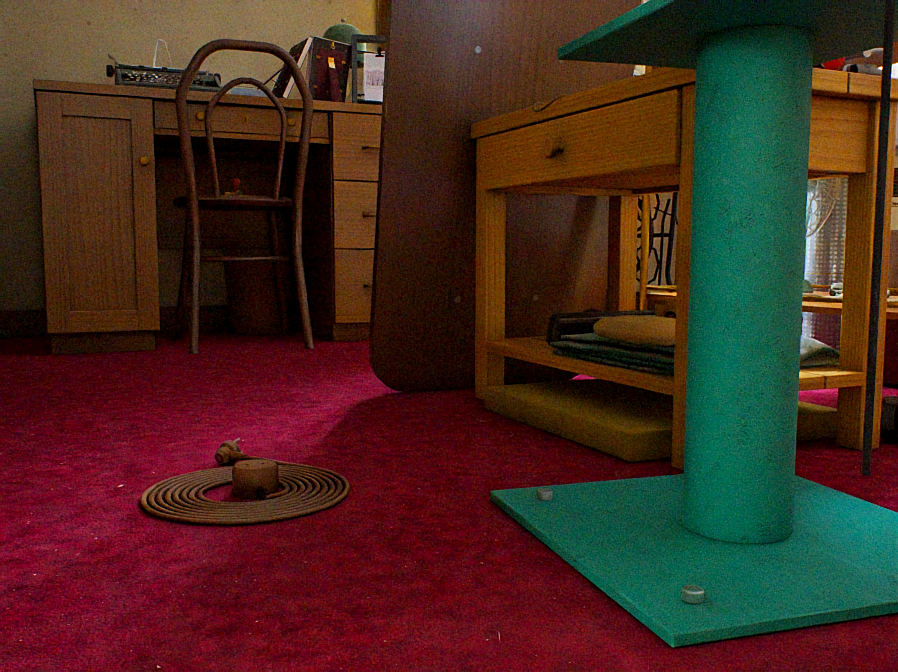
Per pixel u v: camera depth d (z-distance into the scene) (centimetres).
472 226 176.4
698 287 85.8
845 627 68.9
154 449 129.3
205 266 317.1
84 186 239.9
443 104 166.7
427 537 90.1
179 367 218.5
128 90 242.2
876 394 129.6
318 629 68.3
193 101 251.1
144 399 172.1
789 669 62.0
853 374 127.0
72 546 87.2
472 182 173.7
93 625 69.0
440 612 71.6
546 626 68.9
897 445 133.0
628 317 138.3
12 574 79.7
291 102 261.8
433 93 165.2
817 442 134.9
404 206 169.0
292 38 322.8
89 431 142.0
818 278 204.9
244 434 139.9
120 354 245.0
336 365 222.8
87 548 86.6
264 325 301.7
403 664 62.6
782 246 81.8
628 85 123.7
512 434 140.3
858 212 127.5
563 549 83.3
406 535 90.8
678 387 117.5
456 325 181.1
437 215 172.5
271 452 127.6
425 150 167.7
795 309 83.4
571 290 190.9
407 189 168.3
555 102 141.5
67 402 168.6
